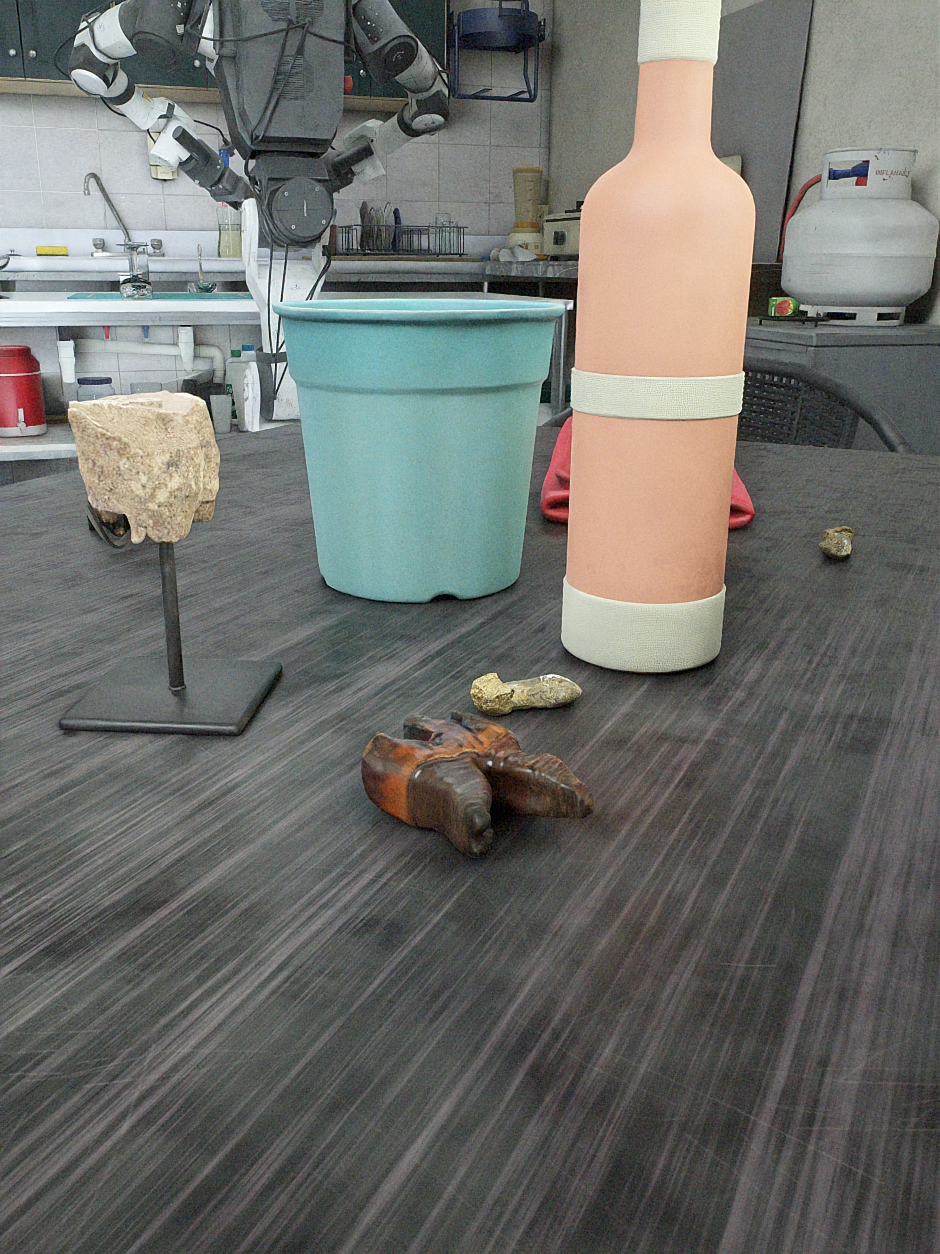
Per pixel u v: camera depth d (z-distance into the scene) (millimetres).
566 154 4234
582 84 4042
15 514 813
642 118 457
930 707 474
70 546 725
